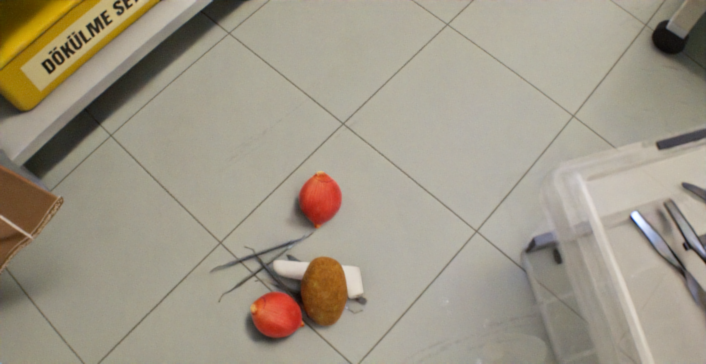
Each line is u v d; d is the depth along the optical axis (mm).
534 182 981
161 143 1012
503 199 970
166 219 960
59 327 891
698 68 1071
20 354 873
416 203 969
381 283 919
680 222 622
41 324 892
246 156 1001
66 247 941
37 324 892
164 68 1069
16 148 856
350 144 1009
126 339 886
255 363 874
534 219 957
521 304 905
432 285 918
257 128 1021
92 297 910
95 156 1003
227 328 893
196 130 1021
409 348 881
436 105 1037
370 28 1099
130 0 892
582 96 1044
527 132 1017
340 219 959
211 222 958
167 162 998
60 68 869
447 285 917
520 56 1076
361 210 965
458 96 1043
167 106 1039
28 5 795
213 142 1012
